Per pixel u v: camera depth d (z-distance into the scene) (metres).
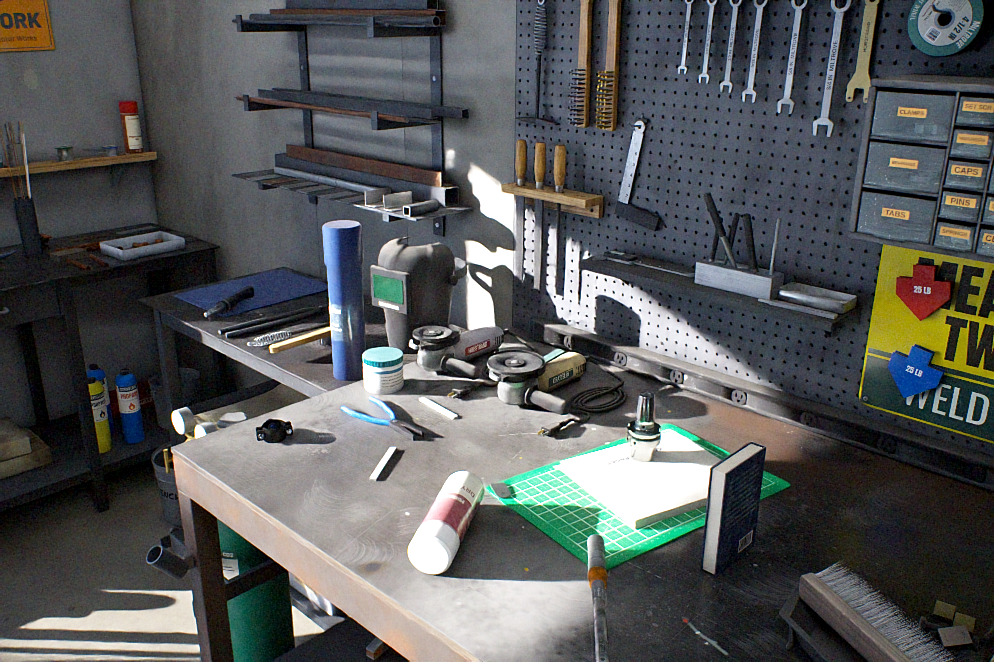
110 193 3.499
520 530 1.404
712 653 1.138
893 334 1.608
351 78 2.553
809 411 1.724
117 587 2.797
